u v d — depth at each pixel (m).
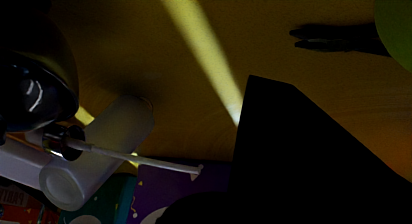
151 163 0.431
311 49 0.422
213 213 0.079
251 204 0.081
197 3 0.417
